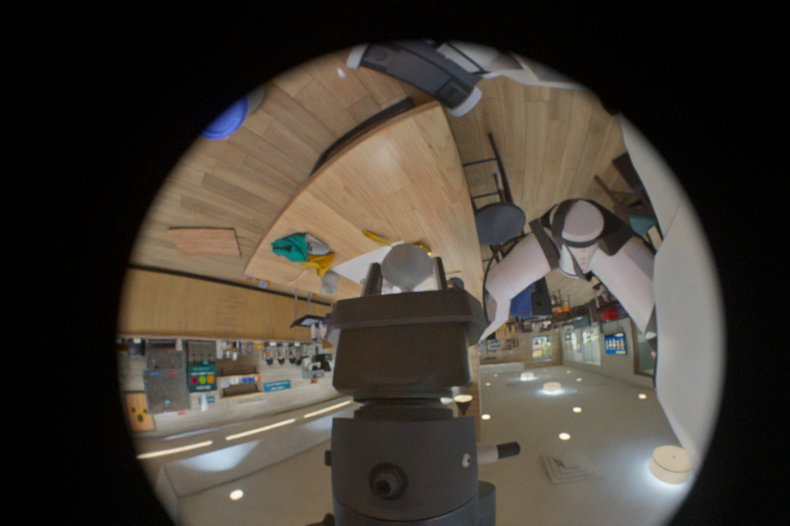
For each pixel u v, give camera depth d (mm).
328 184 208
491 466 1642
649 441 756
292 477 1383
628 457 806
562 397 3287
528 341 8640
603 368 3954
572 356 6454
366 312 102
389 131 130
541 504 884
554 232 160
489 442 2208
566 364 7185
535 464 1450
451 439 63
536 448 1751
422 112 102
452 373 86
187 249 550
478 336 118
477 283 806
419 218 351
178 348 760
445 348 92
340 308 105
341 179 206
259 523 589
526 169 710
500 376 7580
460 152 666
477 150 636
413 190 263
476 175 851
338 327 101
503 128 438
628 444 968
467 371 86
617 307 1465
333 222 316
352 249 444
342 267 535
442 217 351
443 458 58
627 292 118
